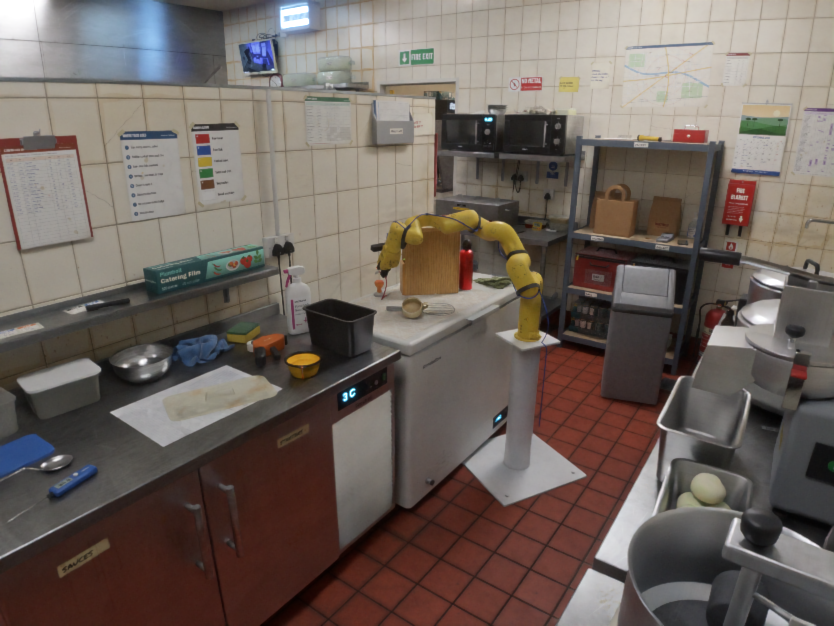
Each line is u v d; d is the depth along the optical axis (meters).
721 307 3.791
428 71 4.795
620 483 2.651
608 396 3.457
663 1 3.585
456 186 4.951
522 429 2.659
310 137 2.401
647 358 3.296
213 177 2.050
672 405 1.304
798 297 1.077
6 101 1.452
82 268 1.725
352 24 5.130
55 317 1.609
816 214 3.406
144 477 1.290
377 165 2.813
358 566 2.143
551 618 1.909
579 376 3.786
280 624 1.876
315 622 1.888
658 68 3.722
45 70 4.809
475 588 2.041
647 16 3.670
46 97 1.535
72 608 1.190
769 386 1.074
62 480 1.240
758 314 1.507
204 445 1.427
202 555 1.414
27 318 1.599
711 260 1.191
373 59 5.102
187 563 1.443
